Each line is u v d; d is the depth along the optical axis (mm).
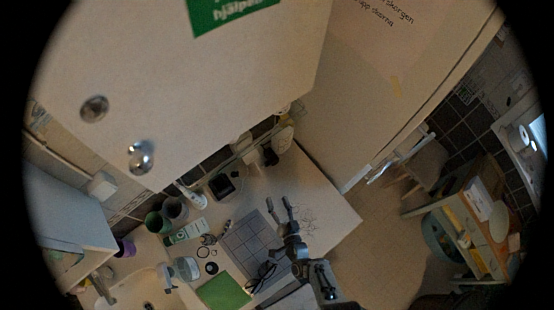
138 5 122
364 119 533
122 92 175
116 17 116
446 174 1441
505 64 654
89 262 383
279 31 259
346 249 1556
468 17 190
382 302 1394
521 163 751
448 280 1437
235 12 194
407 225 1632
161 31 158
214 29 197
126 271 657
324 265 454
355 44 408
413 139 1240
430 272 1476
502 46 556
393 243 1576
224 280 683
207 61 226
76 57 111
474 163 1038
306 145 908
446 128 1248
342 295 315
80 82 130
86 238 317
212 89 267
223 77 264
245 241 747
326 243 759
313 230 775
